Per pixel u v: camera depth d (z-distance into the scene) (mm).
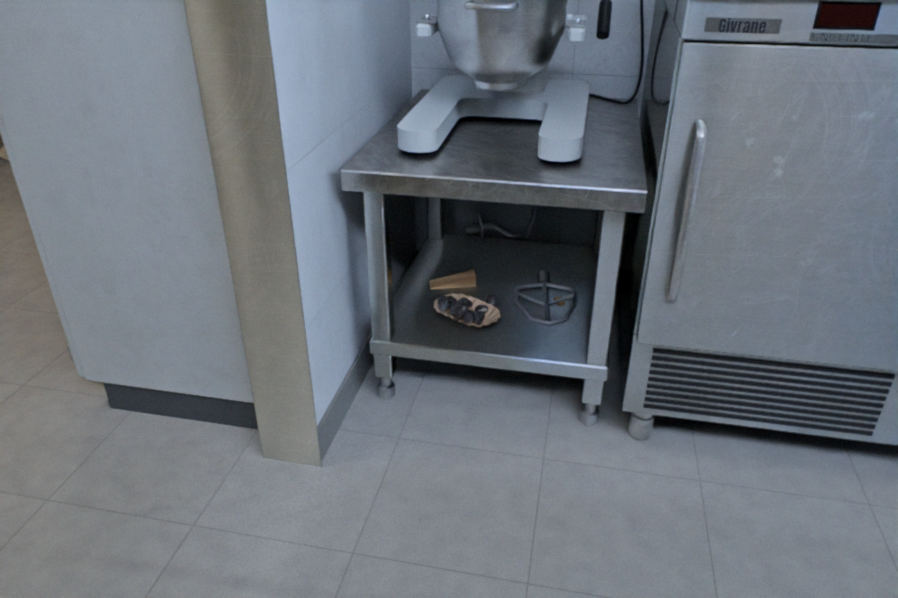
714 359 1271
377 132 1567
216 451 1423
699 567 1172
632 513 1275
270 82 1016
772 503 1295
